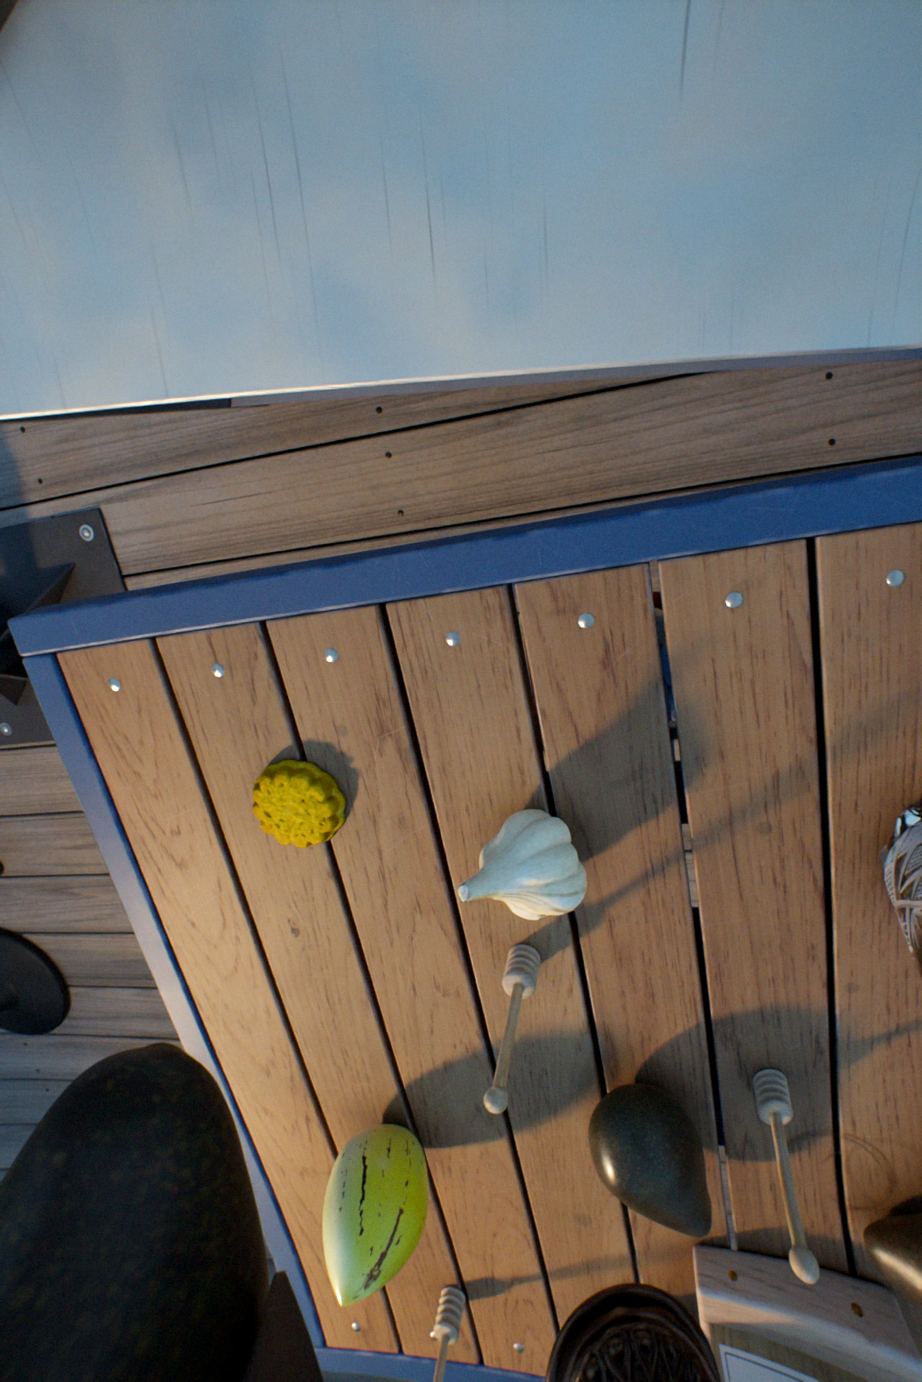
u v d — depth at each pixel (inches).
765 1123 18.94
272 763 17.96
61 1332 3.68
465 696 16.30
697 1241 20.97
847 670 14.47
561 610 15.17
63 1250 3.79
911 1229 18.11
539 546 14.76
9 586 52.19
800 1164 19.20
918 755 14.78
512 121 12.92
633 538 14.34
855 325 12.99
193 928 20.44
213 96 13.73
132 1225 3.88
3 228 15.37
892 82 11.89
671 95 12.36
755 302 13.18
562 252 13.51
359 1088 21.42
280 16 13.13
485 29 12.57
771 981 17.36
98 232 15.00
